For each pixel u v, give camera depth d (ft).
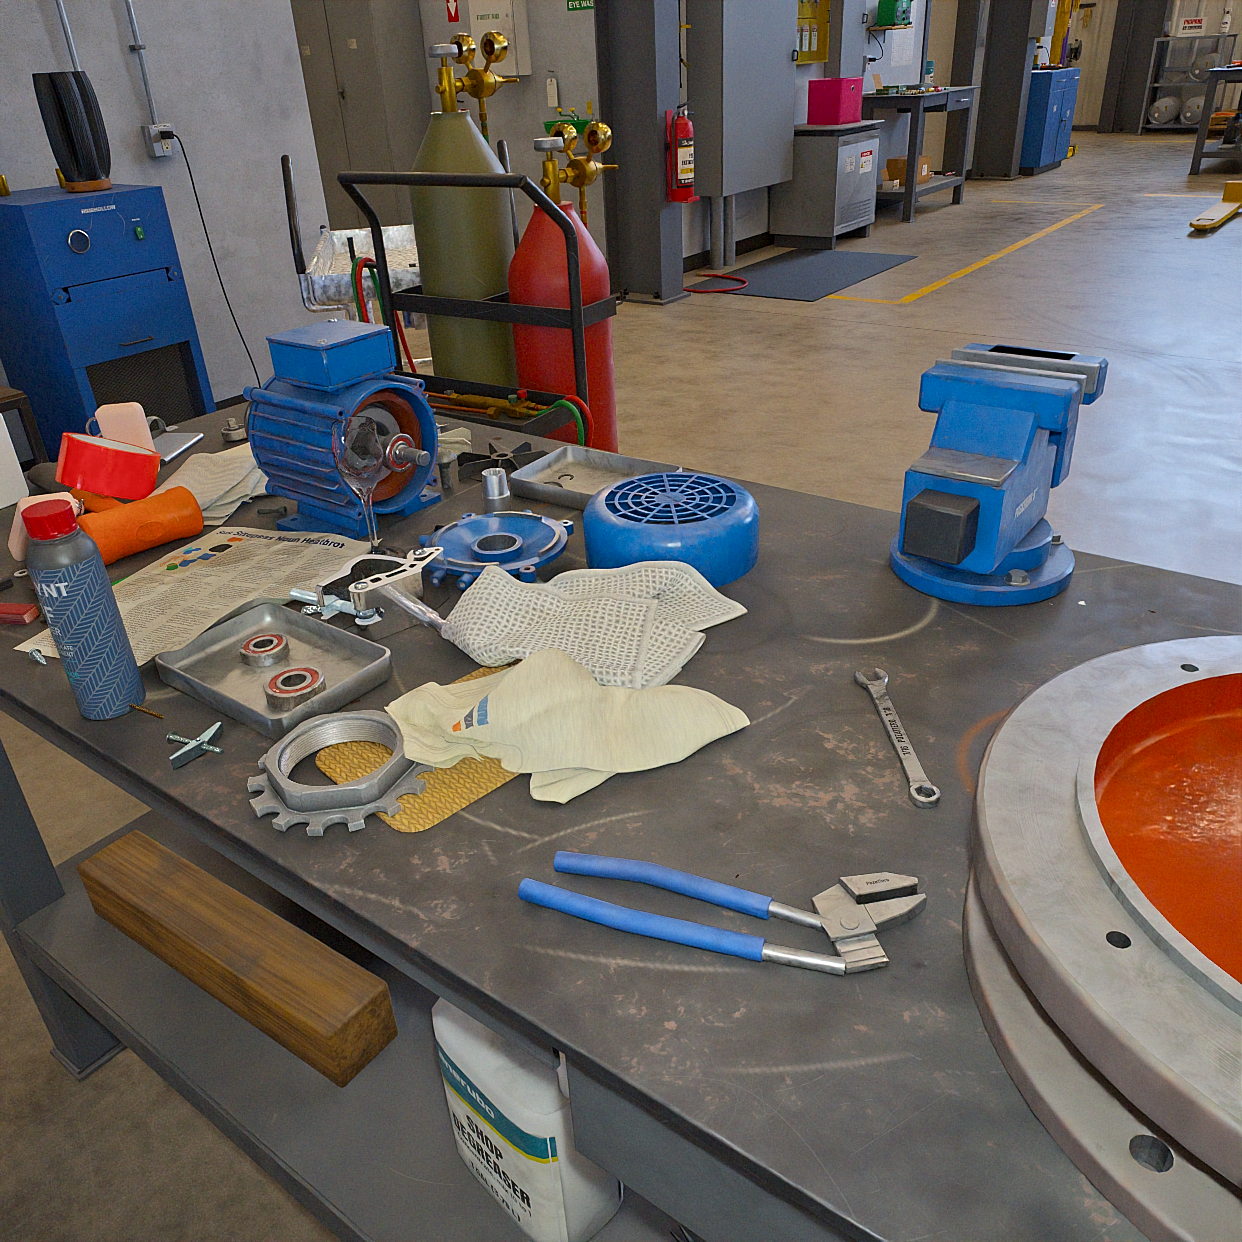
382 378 3.554
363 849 2.177
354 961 4.273
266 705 2.666
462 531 3.455
